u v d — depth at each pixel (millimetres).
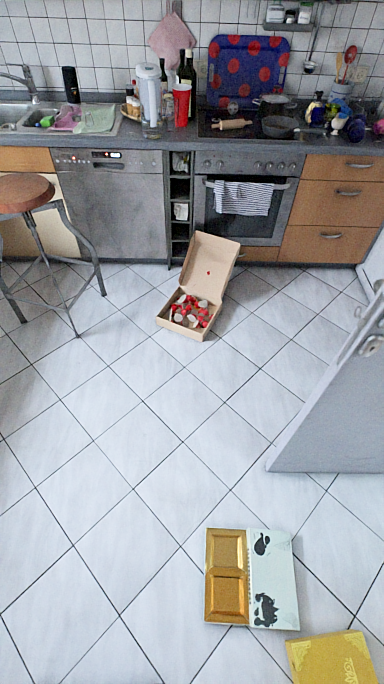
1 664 1080
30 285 2212
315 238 2119
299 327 2036
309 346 1946
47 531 1323
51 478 1450
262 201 1857
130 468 1485
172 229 2214
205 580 1209
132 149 1694
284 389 1760
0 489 1416
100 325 2007
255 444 1568
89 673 1073
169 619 1163
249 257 2243
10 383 1741
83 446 1542
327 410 967
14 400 1680
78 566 1253
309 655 1055
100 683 1060
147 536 1321
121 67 1873
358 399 910
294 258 2248
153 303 2134
